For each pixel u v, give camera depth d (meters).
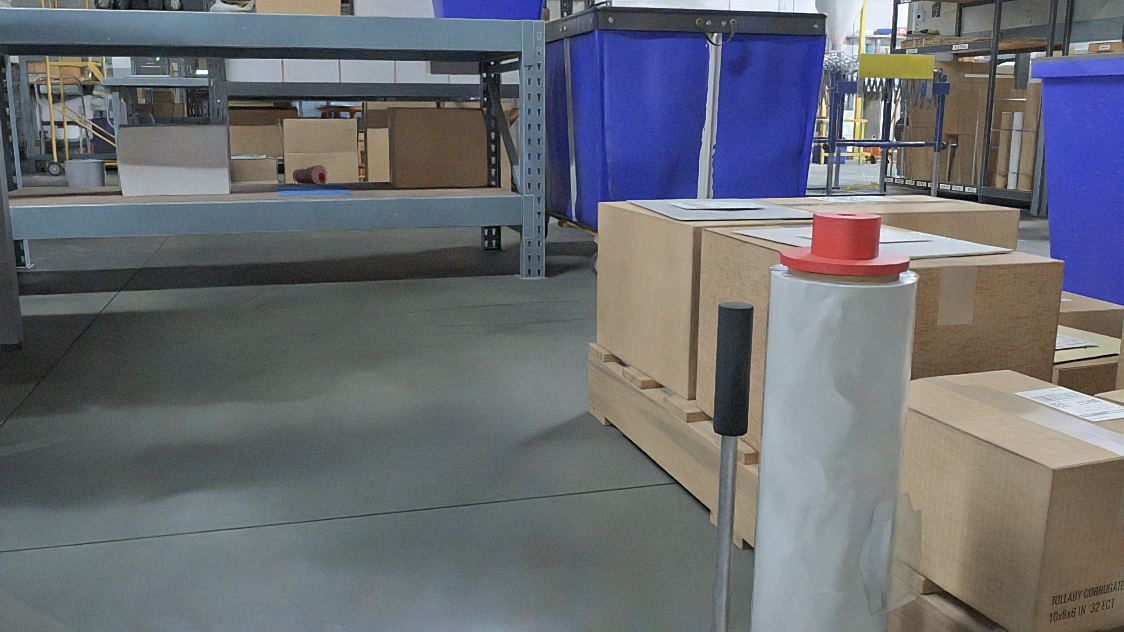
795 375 0.756
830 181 4.537
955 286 1.121
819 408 0.748
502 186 5.728
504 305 2.996
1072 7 6.143
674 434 1.535
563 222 3.915
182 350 2.424
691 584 1.238
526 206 3.389
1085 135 2.049
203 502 1.489
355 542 1.355
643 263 1.671
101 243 4.338
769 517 0.799
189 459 1.671
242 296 3.124
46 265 3.726
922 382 1.056
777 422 0.775
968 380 1.062
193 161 3.322
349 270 3.633
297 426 1.848
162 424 1.856
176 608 1.172
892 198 1.963
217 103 5.019
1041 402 0.981
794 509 0.774
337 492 1.531
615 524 1.417
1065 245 2.150
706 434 1.440
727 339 0.870
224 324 2.718
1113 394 1.013
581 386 2.124
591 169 3.414
